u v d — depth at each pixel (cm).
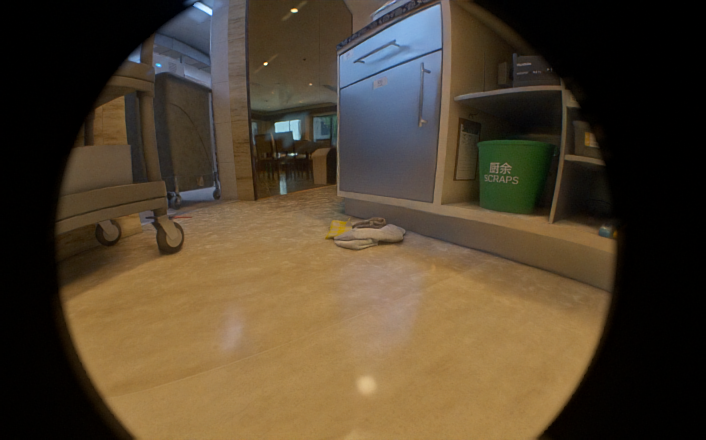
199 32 355.1
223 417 23.6
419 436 21.8
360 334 37.3
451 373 29.4
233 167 185.5
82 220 44.0
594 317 37.2
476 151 82.9
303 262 65.7
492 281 53.8
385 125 93.3
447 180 78.2
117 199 52.2
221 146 182.2
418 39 72.7
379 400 26.1
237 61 159.7
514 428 21.1
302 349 34.1
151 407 23.5
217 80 166.9
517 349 32.5
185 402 24.9
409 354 33.0
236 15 148.9
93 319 37.9
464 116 75.1
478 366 30.1
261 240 85.6
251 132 174.8
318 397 26.6
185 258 68.5
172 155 148.0
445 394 26.4
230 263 65.1
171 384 27.1
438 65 69.4
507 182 64.5
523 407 23.4
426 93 75.4
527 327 37.2
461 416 23.5
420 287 51.8
